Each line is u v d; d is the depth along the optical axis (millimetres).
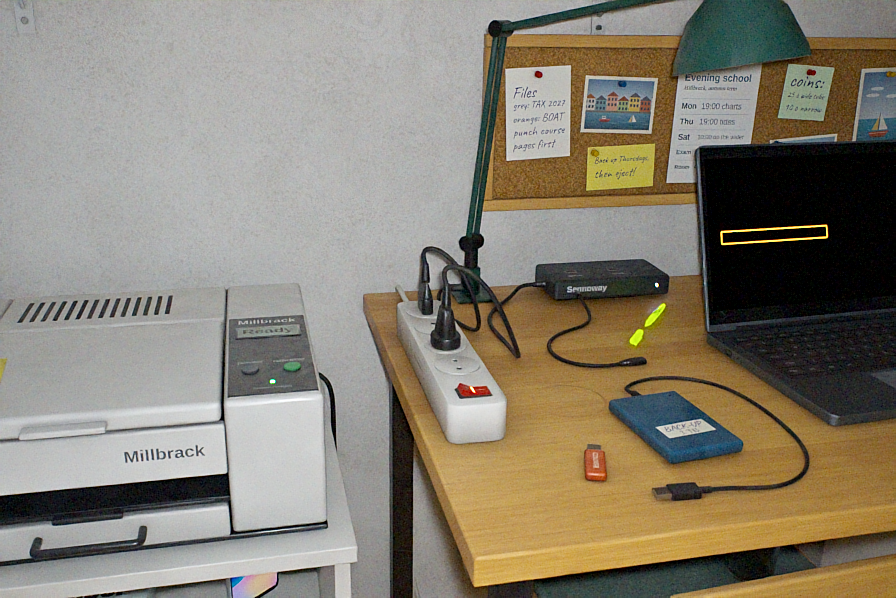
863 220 1067
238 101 1072
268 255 1144
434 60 1110
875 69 1244
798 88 1226
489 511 676
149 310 1000
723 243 1014
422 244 1188
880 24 1237
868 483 726
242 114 1078
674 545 656
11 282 1081
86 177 1061
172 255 1116
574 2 1127
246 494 814
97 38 1014
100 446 766
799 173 1041
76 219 1074
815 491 712
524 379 911
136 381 818
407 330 949
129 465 778
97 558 803
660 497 692
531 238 1222
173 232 1106
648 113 1187
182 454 786
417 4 1083
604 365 939
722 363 961
